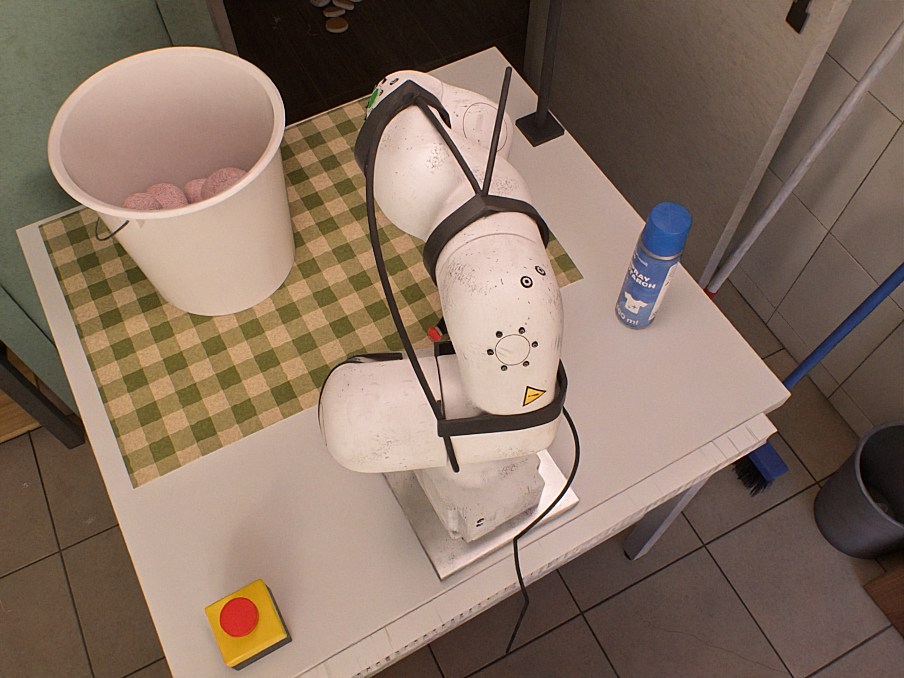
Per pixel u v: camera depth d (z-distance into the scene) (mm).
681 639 1717
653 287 1012
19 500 1868
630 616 1741
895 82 1451
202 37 1231
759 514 1858
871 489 1883
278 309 1118
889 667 1691
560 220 1202
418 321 1109
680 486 996
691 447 1019
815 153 1478
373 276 1146
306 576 936
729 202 1739
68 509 1858
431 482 905
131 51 1203
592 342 1096
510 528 948
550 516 956
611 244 1180
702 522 1846
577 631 1726
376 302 1124
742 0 1468
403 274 1147
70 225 1191
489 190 548
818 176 1721
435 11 2743
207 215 907
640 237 974
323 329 1101
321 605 920
